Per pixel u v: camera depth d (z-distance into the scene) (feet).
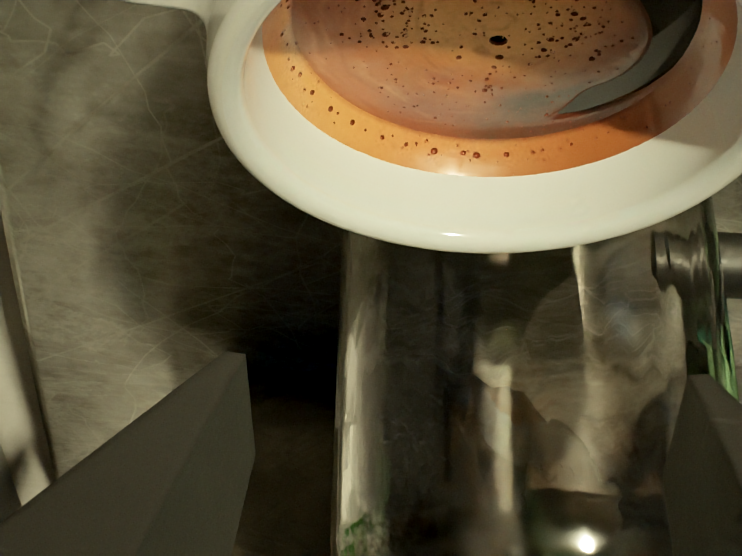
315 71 0.460
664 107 0.464
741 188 0.792
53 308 0.998
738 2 0.352
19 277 0.955
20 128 0.747
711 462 0.229
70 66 0.687
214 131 0.748
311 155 0.470
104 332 1.041
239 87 0.403
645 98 0.468
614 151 0.484
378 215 0.487
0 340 2.295
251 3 0.358
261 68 0.430
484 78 0.461
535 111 0.481
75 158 0.780
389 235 0.490
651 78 0.459
